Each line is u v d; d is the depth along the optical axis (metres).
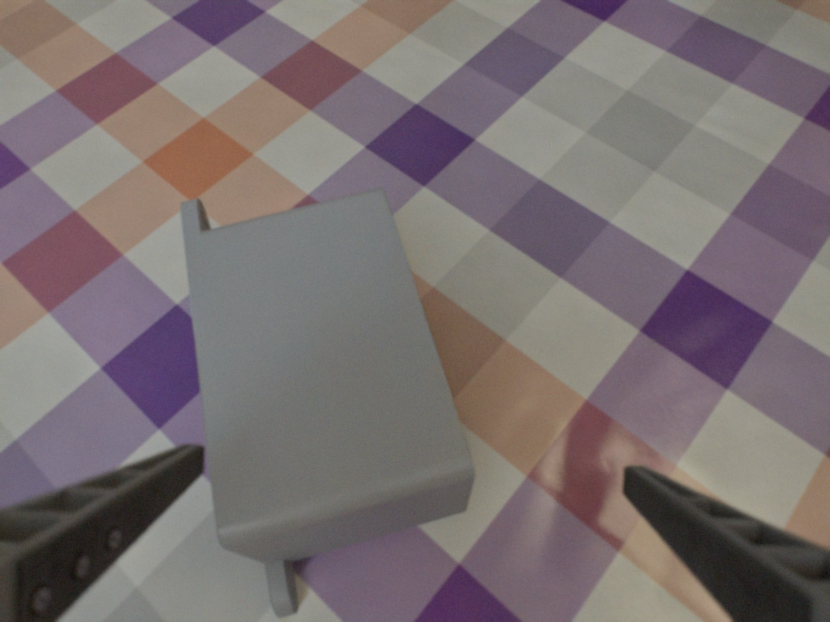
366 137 0.332
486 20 0.378
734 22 0.371
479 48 0.365
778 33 0.366
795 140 0.324
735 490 0.238
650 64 0.355
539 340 0.271
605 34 0.369
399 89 0.350
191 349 0.273
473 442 0.249
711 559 0.094
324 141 0.332
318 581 0.225
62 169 0.326
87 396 0.263
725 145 0.324
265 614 0.220
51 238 0.304
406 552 0.229
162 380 0.266
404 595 0.222
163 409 0.259
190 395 0.262
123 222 0.308
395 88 0.350
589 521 0.233
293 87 0.353
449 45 0.367
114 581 0.227
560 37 0.368
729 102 0.339
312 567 0.228
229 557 0.230
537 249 0.294
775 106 0.336
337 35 0.374
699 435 0.248
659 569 0.225
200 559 0.230
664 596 0.220
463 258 0.293
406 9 0.385
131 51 0.371
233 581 0.226
